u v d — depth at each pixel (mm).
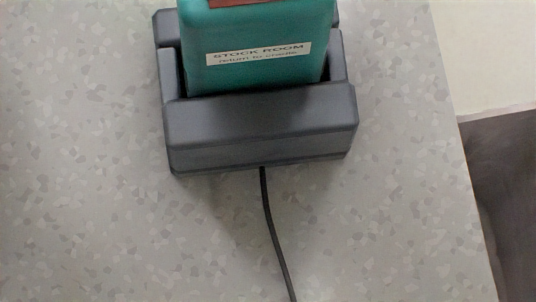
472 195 843
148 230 835
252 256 833
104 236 834
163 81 802
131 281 829
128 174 842
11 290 826
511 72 1796
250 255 833
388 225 838
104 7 863
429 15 865
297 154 816
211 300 827
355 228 837
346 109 775
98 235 834
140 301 826
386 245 836
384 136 849
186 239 834
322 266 832
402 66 858
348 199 841
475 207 841
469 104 1786
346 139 796
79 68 854
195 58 723
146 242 833
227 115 773
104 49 857
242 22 677
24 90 851
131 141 846
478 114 1452
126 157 844
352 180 843
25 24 859
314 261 833
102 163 843
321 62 763
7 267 829
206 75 752
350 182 843
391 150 848
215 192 840
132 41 859
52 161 842
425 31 863
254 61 738
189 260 832
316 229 837
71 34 859
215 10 673
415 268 833
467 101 1787
